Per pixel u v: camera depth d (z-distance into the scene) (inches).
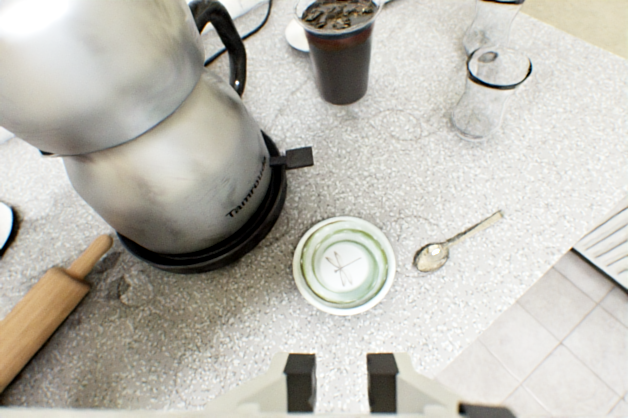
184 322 12.49
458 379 40.87
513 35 18.06
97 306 13.23
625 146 13.84
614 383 38.68
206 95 10.05
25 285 14.11
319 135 16.20
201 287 13.10
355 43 13.59
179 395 11.26
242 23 21.82
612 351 40.26
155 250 12.54
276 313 12.24
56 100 6.67
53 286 12.14
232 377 11.34
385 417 2.56
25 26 5.82
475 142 14.88
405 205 13.76
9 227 15.14
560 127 14.72
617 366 39.45
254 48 20.30
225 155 10.47
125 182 9.37
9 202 16.58
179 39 7.79
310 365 4.09
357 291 11.90
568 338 41.54
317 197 14.48
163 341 12.23
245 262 13.39
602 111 14.86
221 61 20.07
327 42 13.46
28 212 16.10
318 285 12.16
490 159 14.35
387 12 20.47
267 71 19.07
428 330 11.31
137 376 11.73
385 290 11.26
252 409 3.14
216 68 19.80
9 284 14.24
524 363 40.81
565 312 43.03
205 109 9.90
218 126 10.24
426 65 17.71
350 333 11.58
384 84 17.38
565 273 45.41
